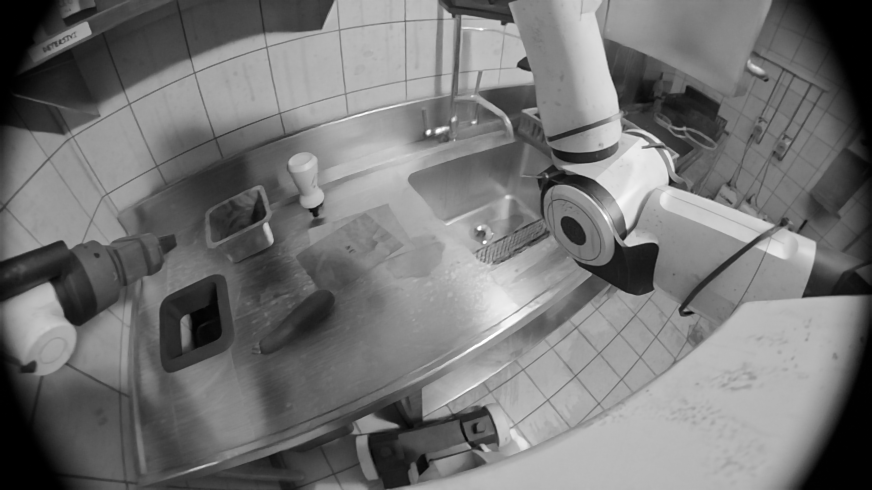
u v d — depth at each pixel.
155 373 0.434
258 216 0.743
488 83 1.059
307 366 0.504
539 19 0.167
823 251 0.083
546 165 1.032
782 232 0.112
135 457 0.291
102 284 0.205
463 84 1.009
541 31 0.173
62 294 0.153
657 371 1.271
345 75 0.776
